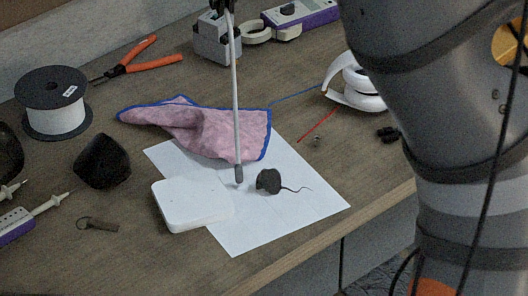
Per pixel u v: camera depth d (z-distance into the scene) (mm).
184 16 1968
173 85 1814
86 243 1551
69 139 1725
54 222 1587
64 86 1710
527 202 896
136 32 1915
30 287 1494
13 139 1660
